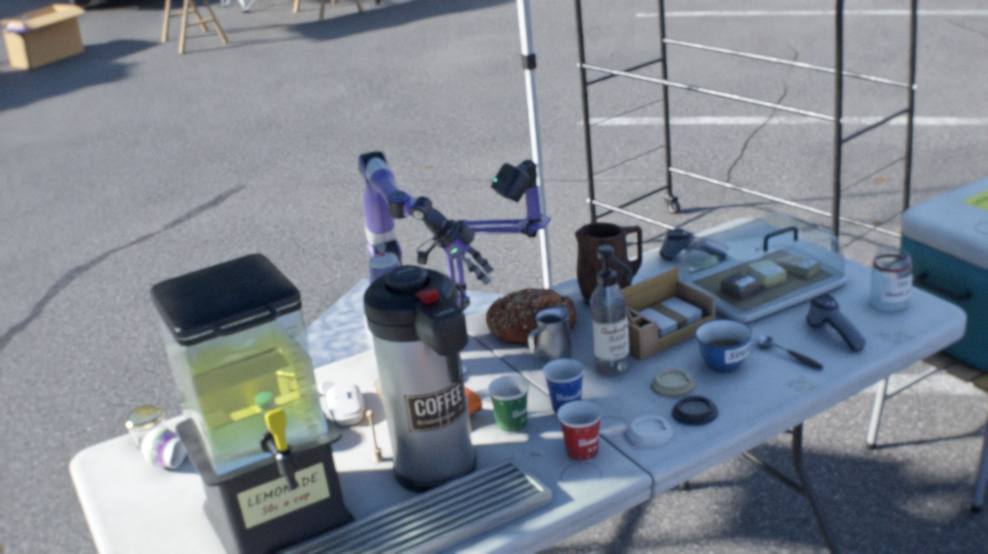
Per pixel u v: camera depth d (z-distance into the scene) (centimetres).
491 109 647.4
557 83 685.5
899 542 264.8
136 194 575.3
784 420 199.7
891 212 453.4
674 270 236.1
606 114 616.3
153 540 181.7
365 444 204.1
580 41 413.9
